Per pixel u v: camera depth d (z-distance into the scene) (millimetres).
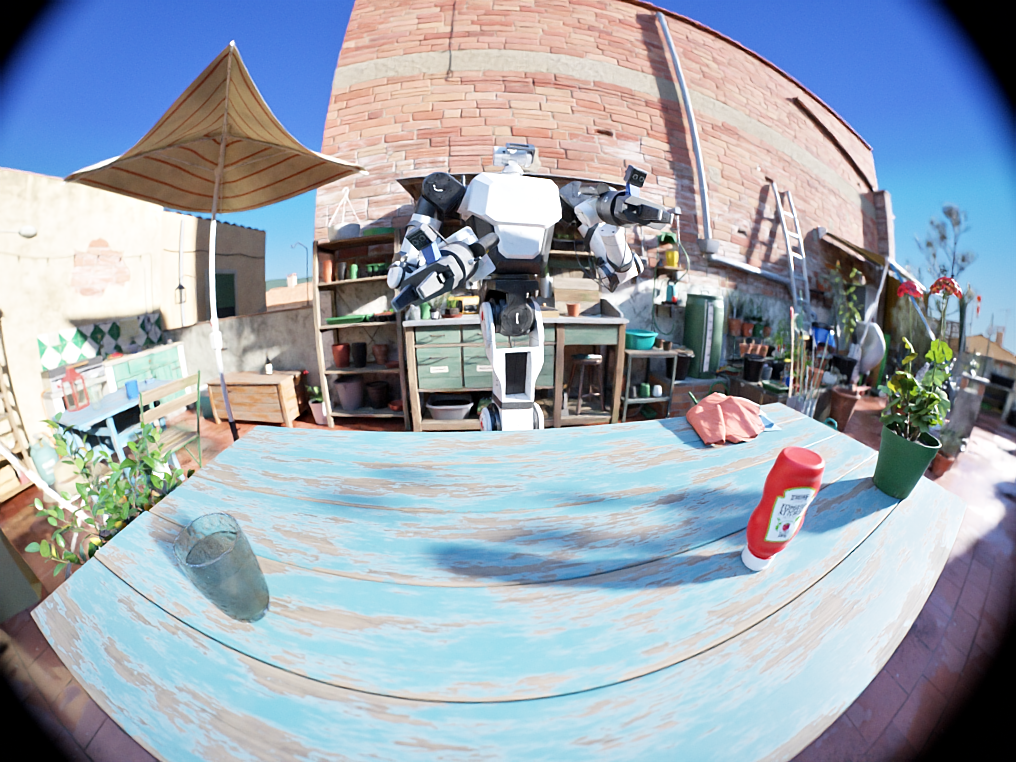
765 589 193
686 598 224
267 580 235
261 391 2227
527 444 623
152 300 2167
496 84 2121
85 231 964
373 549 326
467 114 2199
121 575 128
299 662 151
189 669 89
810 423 552
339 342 2655
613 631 207
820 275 2636
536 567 308
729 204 2475
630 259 801
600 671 166
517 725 123
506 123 2242
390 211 2406
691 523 340
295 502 394
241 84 594
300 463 510
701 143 2289
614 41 1937
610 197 586
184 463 1498
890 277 2403
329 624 204
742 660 128
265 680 119
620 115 2229
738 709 85
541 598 262
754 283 2697
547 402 2691
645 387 2452
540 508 424
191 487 355
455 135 2255
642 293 2684
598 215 654
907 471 176
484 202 753
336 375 2727
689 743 76
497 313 906
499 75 2086
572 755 92
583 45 1969
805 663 89
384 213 2407
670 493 417
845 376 1751
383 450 591
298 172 1735
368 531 359
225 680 100
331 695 129
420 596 263
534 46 1977
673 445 574
